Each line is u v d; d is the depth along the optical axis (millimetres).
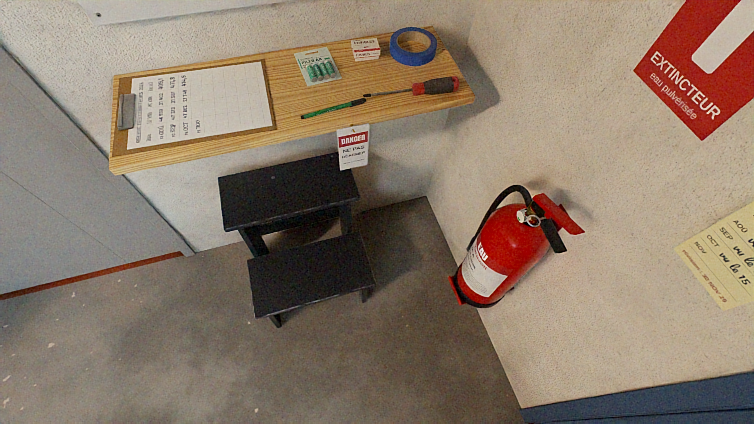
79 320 1404
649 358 709
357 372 1340
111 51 802
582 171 754
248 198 1111
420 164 1505
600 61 654
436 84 822
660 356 684
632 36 588
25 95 817
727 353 567
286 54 899
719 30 476
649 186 621
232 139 759
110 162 720
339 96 832
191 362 1341
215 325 1408
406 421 1267
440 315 1453
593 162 722
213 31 827
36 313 1413
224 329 1401
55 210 1162
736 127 485
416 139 1361
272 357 1357
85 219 1231
